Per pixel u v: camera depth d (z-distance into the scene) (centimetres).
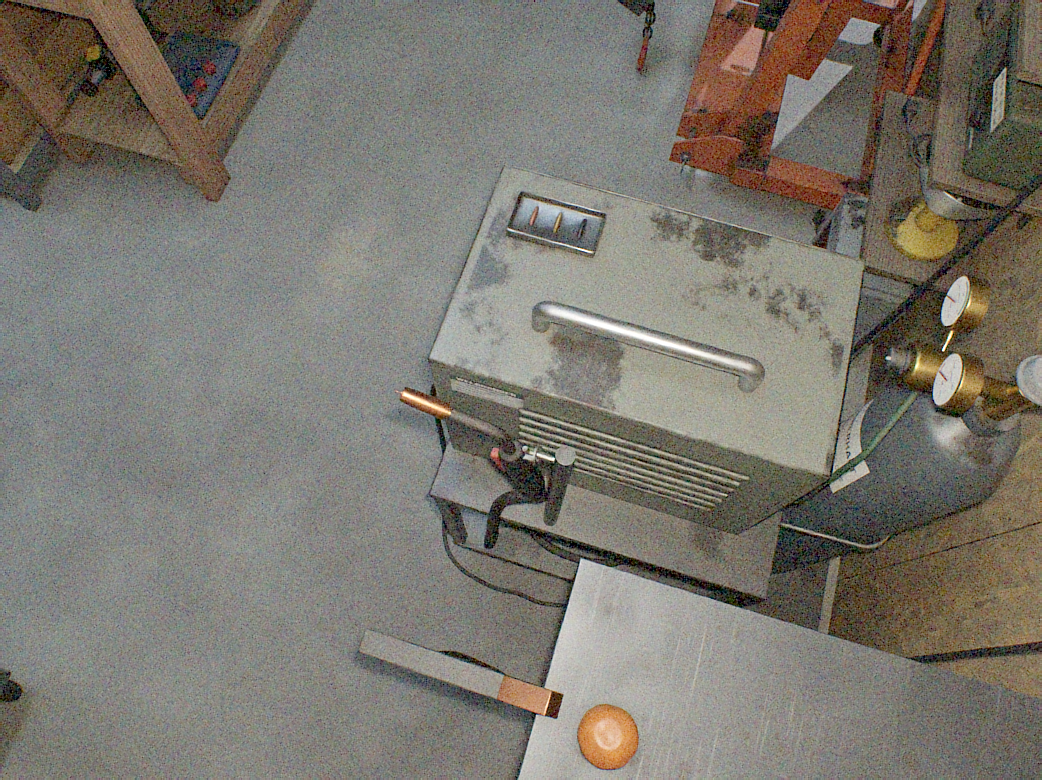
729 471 85.6
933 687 82.0
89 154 210.3
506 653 163.9
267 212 204.8
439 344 83.6
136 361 188.3
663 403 81.3
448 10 232.5
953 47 132.3
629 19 231.8
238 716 158.6
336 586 168.8
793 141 215.2
